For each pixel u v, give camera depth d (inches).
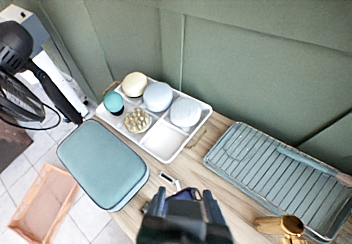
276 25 11.73
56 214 54.20
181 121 19.48
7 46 21.07
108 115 24.73
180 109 20.87
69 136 21.37
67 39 40.08
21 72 50.68
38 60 41.74
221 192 17.17
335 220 14.00
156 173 19.59
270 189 15.01
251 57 14.77
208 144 19.52
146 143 21.36
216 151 18.86
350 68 11.07
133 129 20.89
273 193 15.98
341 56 10.95
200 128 20.57
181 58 19.99
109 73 37.08
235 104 19.85
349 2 8.98
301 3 10.18
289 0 10.43
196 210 5.41
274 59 13.68
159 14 17.49
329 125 14.34
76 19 30.41
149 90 21.58
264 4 11.35
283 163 16.80
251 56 14.71
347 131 13.58
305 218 14.67
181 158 19.61
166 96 20.66
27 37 22.25
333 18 9.76
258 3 11.52
